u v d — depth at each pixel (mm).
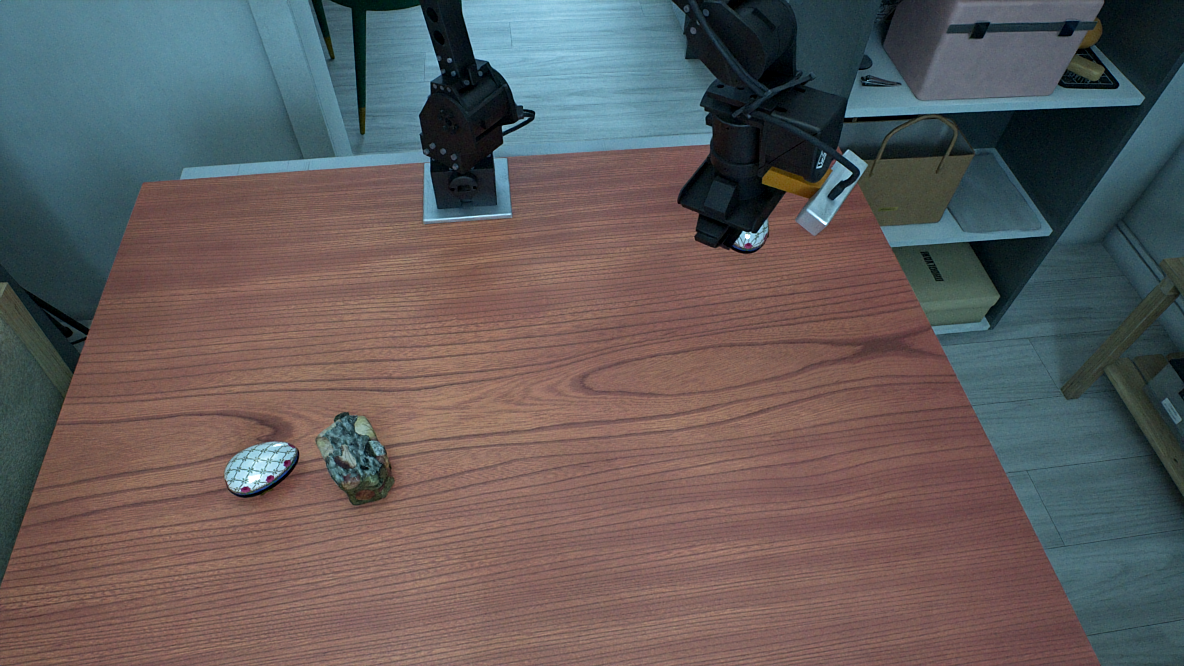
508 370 881
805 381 885
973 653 697
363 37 2259
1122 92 1396
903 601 726
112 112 1481
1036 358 1974
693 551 752
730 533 765
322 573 724
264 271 964
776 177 713
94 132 1510
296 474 789
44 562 719
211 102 1495
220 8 1346
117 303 923
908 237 1642
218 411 832
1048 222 1687
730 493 793
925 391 882
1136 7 1388
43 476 775
